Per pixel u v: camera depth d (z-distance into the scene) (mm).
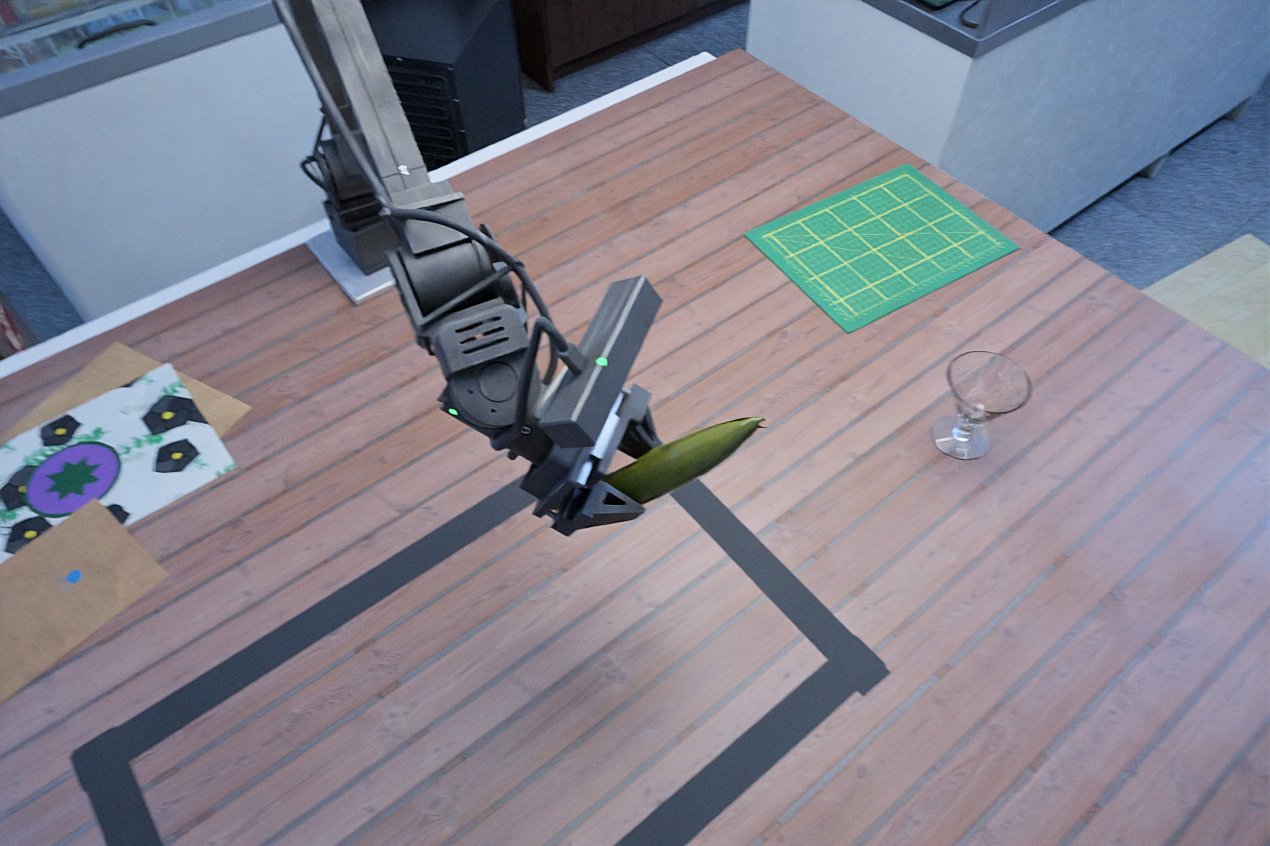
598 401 513
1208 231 2502
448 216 570
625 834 711
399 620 827
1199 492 913
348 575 857
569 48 2888
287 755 750
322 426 971
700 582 850
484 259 603
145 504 905
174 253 1812
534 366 520
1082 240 2481
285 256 1145
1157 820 716
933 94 1611
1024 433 961
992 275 1118
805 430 965
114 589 847
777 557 867
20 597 840
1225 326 2105
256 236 1907
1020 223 1181
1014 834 709
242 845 707
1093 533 883
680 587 847
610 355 525
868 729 762
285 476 929
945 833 710
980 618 826
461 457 944
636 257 1141
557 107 2902
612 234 1170
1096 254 2444
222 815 721
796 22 1794
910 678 790
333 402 992
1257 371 1016
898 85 1665
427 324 583
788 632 818
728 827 714
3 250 2471
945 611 831
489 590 846
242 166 1784
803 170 1255
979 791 730
